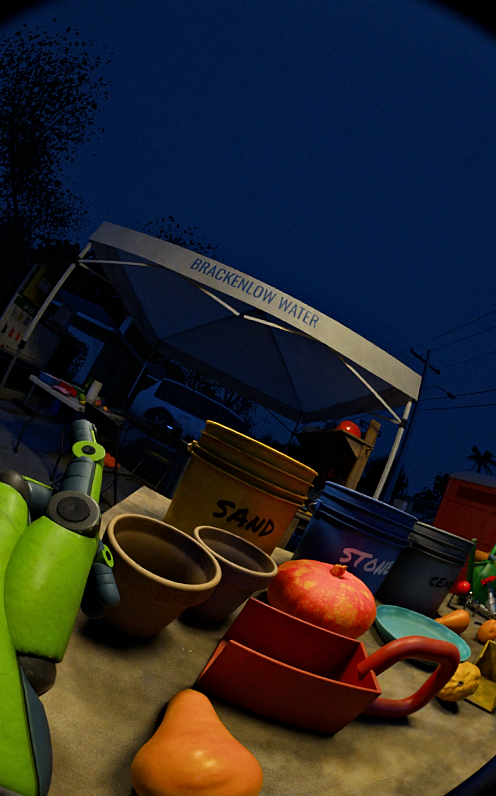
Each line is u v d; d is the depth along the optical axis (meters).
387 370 1.848
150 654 0.160
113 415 2.607
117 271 2.441
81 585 0.058
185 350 4.762
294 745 0.085
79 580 0.058
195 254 1.799
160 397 7.020
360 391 2.811
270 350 3.977
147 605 0.163
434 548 0.471
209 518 0.401
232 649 0.146
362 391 2.779
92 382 2.713
